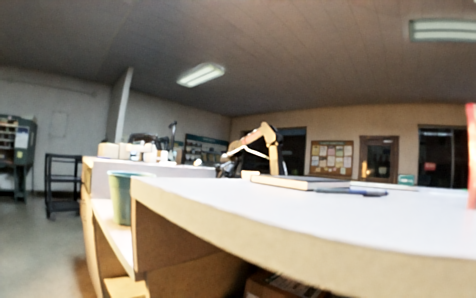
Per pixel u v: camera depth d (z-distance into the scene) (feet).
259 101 18.640
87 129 13.793
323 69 10.781
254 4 6.289
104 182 2.662
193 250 1.322
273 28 7.731
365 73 10.004
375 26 5.880
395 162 13.109
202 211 0.580
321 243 0.337
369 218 0.457
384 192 0.908
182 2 6.232
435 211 0.487
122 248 1.279
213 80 14.453
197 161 4.805
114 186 1.717
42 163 10.936
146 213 1.067
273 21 7.231
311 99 16.310
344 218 0.464
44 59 8.621
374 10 5.030
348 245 0.301
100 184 2.614
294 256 0.371
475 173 0.428
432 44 5.220
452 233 0.250
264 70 12.144
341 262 0.304
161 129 19.210
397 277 0.228
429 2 3.291
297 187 1.145
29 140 8.377
